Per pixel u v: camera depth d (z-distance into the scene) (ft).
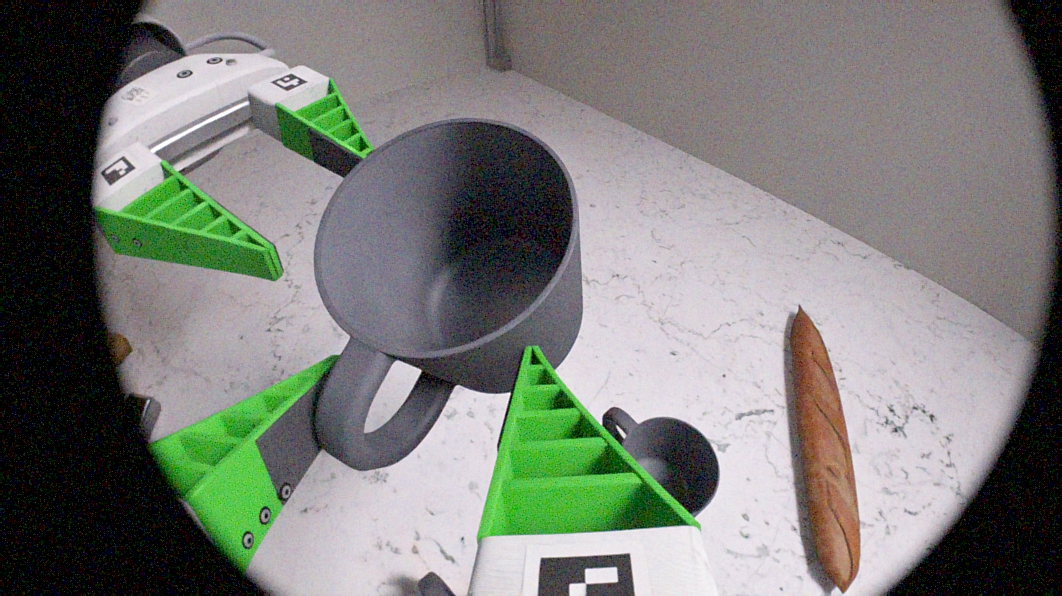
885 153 1.948
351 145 0.621
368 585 1.036
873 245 2.177
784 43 2.104
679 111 2.805
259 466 0.288
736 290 1.942
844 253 2.146
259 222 2.244
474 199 0.607
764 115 2.364
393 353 0.353
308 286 1.899
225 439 0.283
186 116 0.567
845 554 1.022
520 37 3.768
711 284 1.969
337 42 3.131
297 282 1.915
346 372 0.348
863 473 1.294
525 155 0.500
